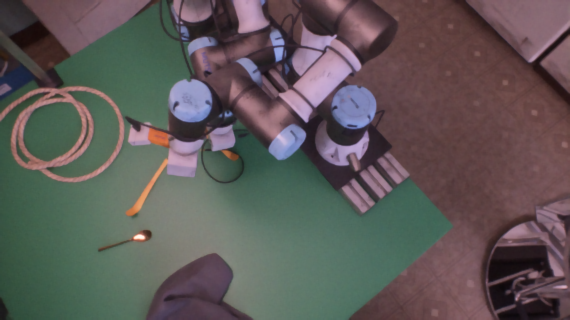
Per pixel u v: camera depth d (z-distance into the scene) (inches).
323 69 24.17
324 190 39.62
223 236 38.30
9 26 75.16
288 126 24.09
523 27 70.94
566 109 75.85
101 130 41.78
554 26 65.68
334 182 37.97
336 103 31.57
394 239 38.09
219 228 38.54
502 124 74.95
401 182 38.68
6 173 40.41
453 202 70.42
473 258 67.42
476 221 69.35
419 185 71.44
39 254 37.88
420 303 65.29
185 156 28.14
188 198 39.47
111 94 43.07
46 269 37.44
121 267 37.47
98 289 36.86
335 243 38.02
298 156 40.73
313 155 38.82
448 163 72.68
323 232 38.35
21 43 79.72
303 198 39.39
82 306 36.40
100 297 36.64
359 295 36.55
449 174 72.03
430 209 38.95
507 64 78.93
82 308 36.35
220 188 39.76
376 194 37.93
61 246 38.10
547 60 72.37
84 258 37.74
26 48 80.99
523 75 78.15
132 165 40.57
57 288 36.90
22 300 36.58
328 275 37.12
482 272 66.70
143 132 27.50
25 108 42.66
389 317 64.68
